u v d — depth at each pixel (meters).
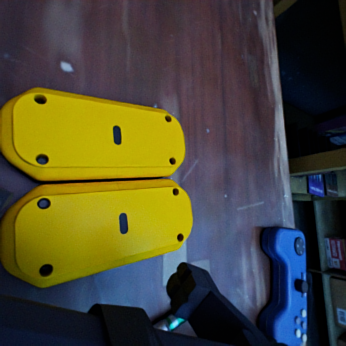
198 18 0.282
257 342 0.073
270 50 0.385
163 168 0.179
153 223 0.163
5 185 0.141
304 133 0.710
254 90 0.335
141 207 0.159
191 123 0.247
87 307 0.158
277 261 0.282
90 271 0.137
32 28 0.165
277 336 0.240
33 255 0.118
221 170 0.264
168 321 0.182
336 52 0.641
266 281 0.282
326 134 1.064
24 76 0.157
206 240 0.233
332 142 1.170
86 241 0.134
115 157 0.153
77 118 0.142
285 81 0.785
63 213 0.129
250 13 0.363
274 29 0.407
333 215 1.944
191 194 0.231
